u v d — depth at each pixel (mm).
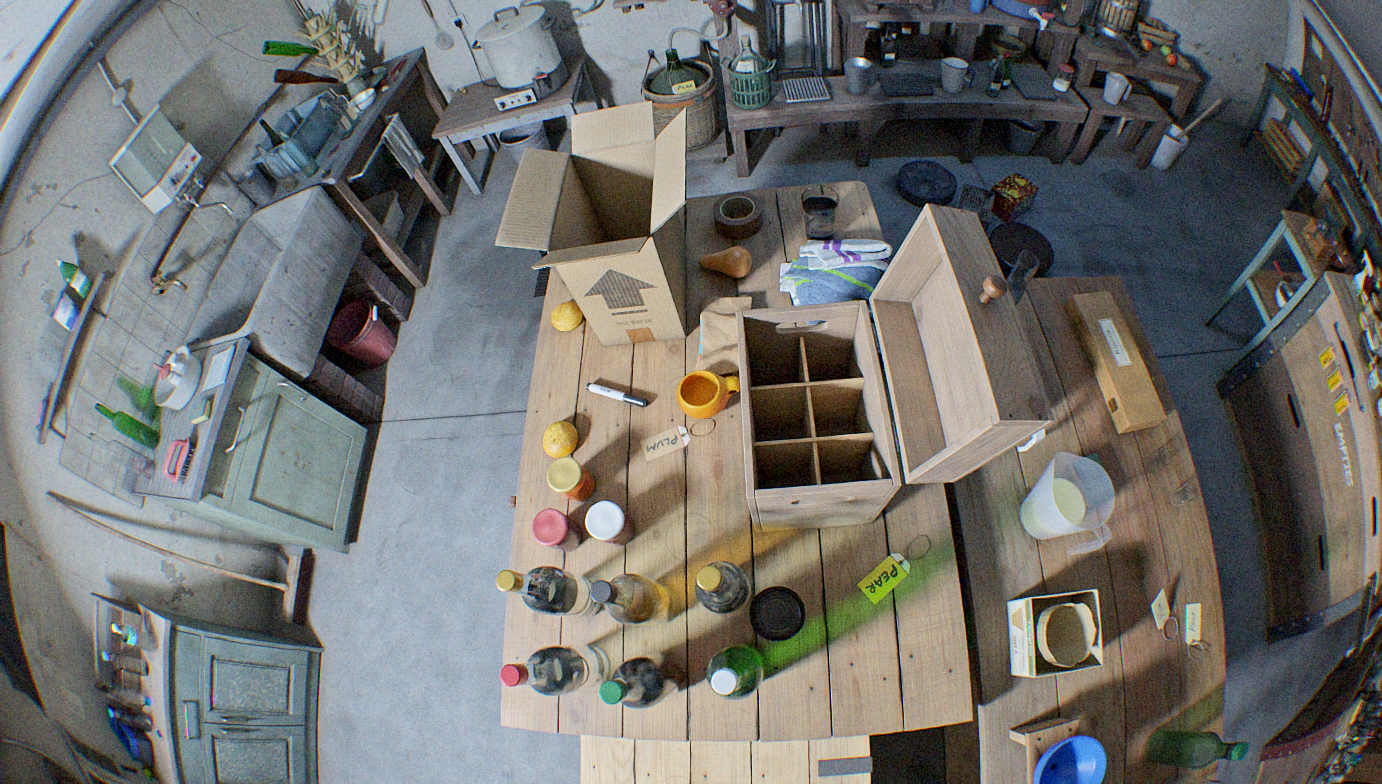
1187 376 1619
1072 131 2048
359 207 2013
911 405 652
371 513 1961
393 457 2072
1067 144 2126
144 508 1246
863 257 1000
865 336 728
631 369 1049
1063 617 696
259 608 1748
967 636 1206
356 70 2075
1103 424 879
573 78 2375
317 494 1710
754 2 2270
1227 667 1067
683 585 835
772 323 787
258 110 1781
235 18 1484
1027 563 797
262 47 1735
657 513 901
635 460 955
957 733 1110
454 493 1943
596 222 1088
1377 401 558
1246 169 2067
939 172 2250
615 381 1042
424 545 1856
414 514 1927
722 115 2697
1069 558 782
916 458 616
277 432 1545
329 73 2287
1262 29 1337
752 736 702
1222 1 1407
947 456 521
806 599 791
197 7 1198
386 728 1521
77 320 897
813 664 741
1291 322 1059
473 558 1803
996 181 2248
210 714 1036
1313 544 877
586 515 920
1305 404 1002
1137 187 2110
